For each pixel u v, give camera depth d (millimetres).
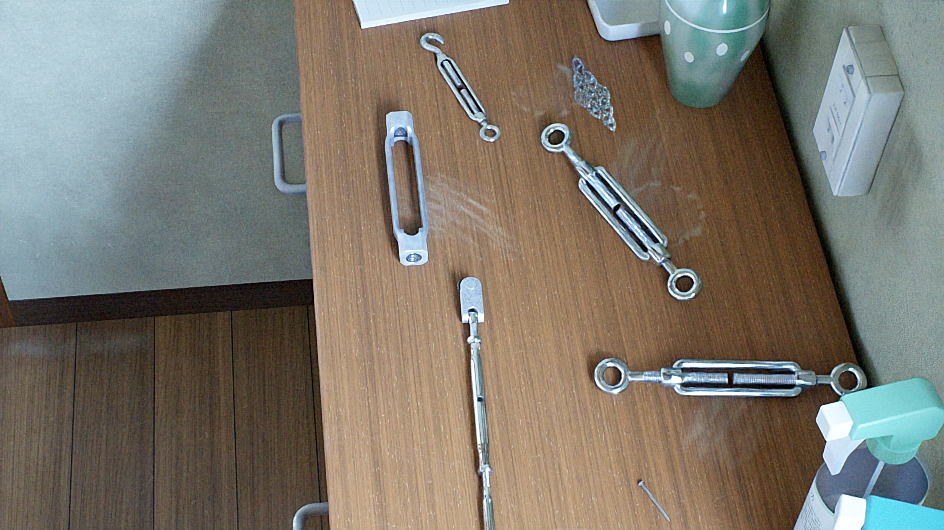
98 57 1801
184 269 2130
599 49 1506
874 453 1071
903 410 1025
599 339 1308
